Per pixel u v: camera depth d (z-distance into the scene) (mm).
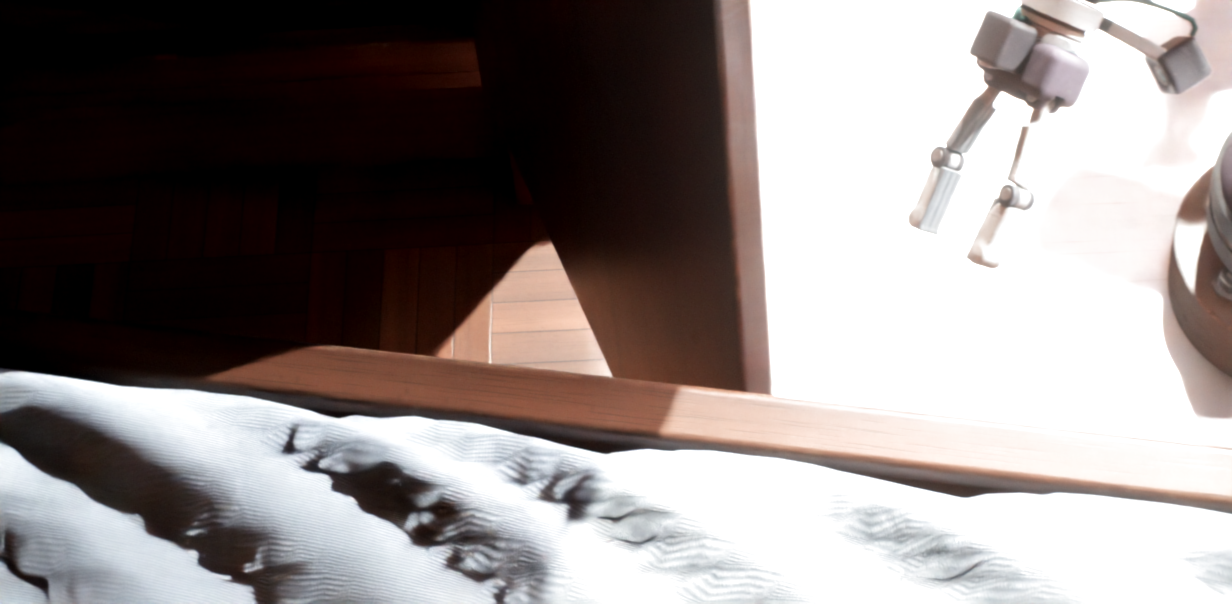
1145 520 994
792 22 1919
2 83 1767
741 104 1079
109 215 1891
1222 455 1051
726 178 1114
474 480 1015
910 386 1739
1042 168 1829
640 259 1372
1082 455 1056
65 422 1045
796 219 1821
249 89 1774
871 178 1836
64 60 1753
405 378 1100
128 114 1854
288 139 1875
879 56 1895
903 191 1827
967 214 1812
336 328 1821
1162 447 1055
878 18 1915
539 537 998
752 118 1088
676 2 1093
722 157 1106
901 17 1914
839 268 1795
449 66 1756
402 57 1749
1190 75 1495
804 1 1929
